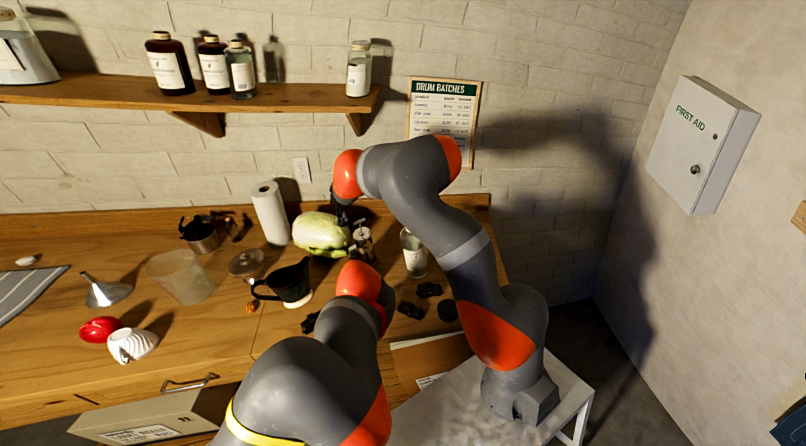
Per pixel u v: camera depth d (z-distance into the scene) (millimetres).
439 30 786
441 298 839
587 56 1288
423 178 463
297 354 141
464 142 1075
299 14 337
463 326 538
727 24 1327
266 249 387
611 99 1503
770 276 1240
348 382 197
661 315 1692
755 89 1250
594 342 1931
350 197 504
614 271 1986
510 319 592
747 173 1290
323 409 142
